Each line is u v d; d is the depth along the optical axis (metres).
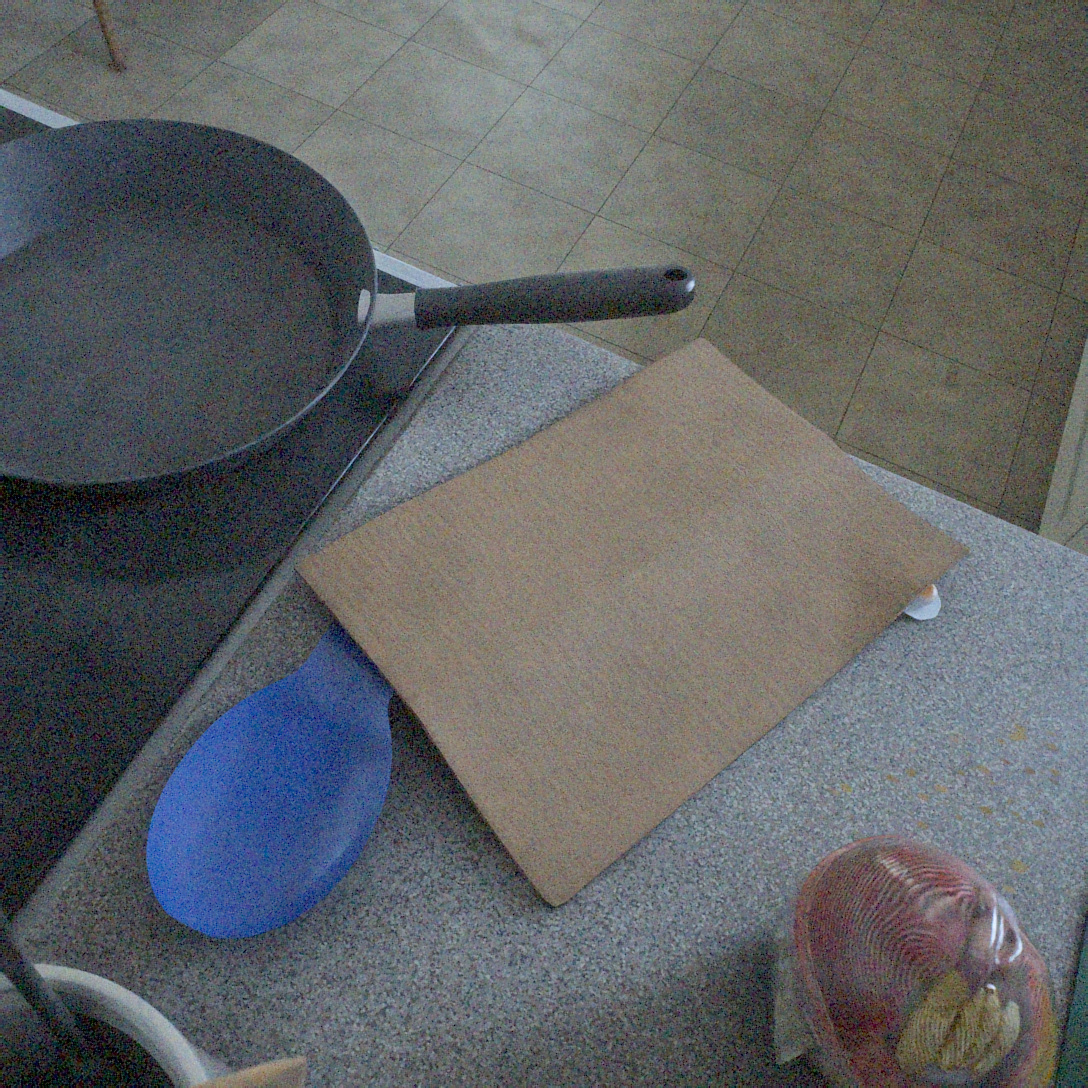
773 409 0.608
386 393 0.605
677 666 0.510
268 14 2.310
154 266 0.634
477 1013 0.421
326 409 0.594
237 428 0.574
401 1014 0.418
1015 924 0.339
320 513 0.564
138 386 0.583
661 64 2.360
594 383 0.612
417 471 0.565
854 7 2.574
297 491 0.562
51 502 0.542
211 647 0.508
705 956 0.442
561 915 0.446
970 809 0.491
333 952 0.428
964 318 2.006
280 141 2.083
